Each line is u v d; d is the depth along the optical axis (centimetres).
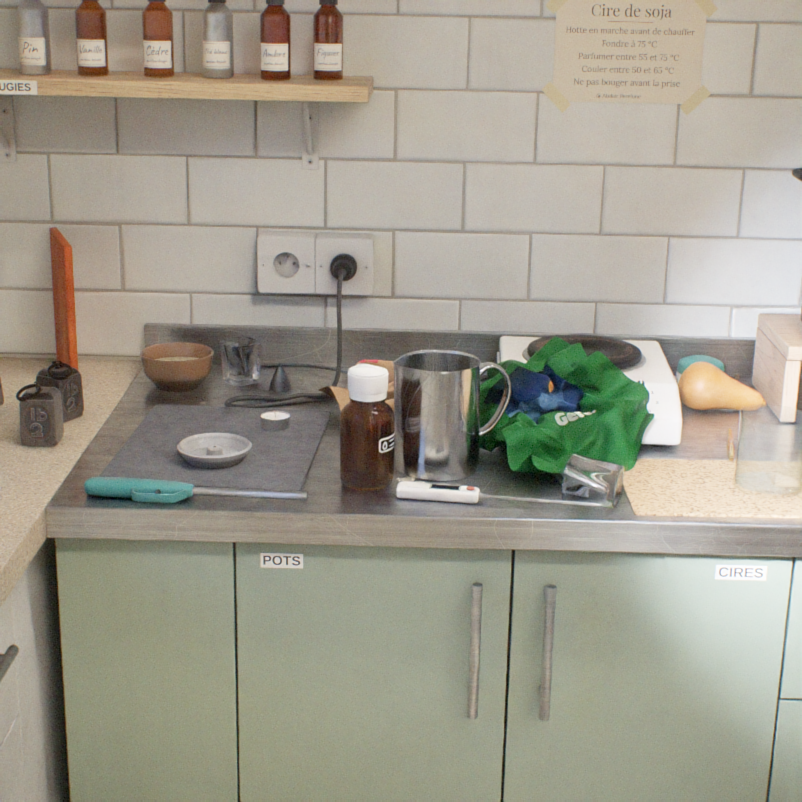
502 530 158.6
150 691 168.9
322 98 187.8
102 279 212.4
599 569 163.0
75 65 203.0
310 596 164.8
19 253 211.4
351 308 212.9
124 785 172.8
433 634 165.9
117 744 171.1
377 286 211.9
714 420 193.4
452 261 210.5
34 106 204.8
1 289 213.3
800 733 168.9
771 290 210.8
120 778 172.5
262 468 170.3
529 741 169.9
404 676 167.6
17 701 160.5
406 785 172.0
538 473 172.2
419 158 206.0
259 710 169.4
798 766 170.2
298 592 164.7
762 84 201.9
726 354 212.3
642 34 200.1
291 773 171.8
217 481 165.8
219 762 171.6
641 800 172.0
